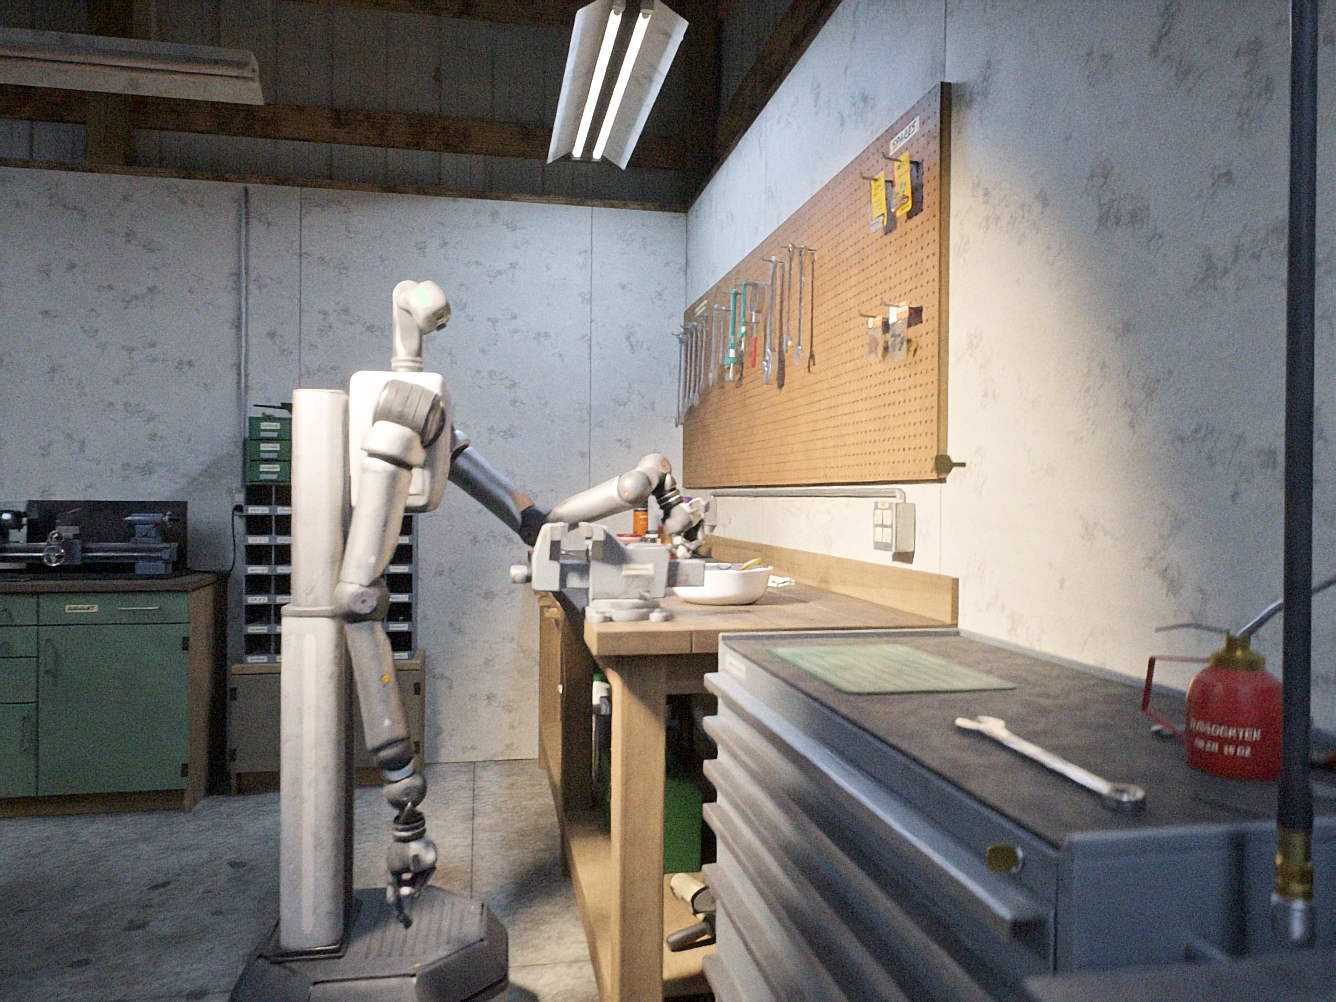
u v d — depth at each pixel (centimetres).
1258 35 112.8
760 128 315.5
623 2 260.7
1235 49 116.2
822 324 249.4
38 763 331.6
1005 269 166.9
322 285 398.4
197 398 389.2
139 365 384.9
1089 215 143.9
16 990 220.1
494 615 412.9
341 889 188.5
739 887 148.5
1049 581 153.3
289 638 183.8
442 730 408.9
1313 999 49.5
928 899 87.1
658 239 426.2
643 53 292.8
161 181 386.1
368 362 402.2
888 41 216.1
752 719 131.6
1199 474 121.4
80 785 334.1
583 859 250.3
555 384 417.6
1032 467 158.2
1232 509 116.1
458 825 332.6
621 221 422.9
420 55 419.7
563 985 224.6
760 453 303.8
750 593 208.0
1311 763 86.6
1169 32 127.4
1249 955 68.2
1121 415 136.3
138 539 354.8
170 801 347.3
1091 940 65.7
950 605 181.8
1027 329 160.0
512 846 313.1
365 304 401.8
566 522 212.4
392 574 403.5
